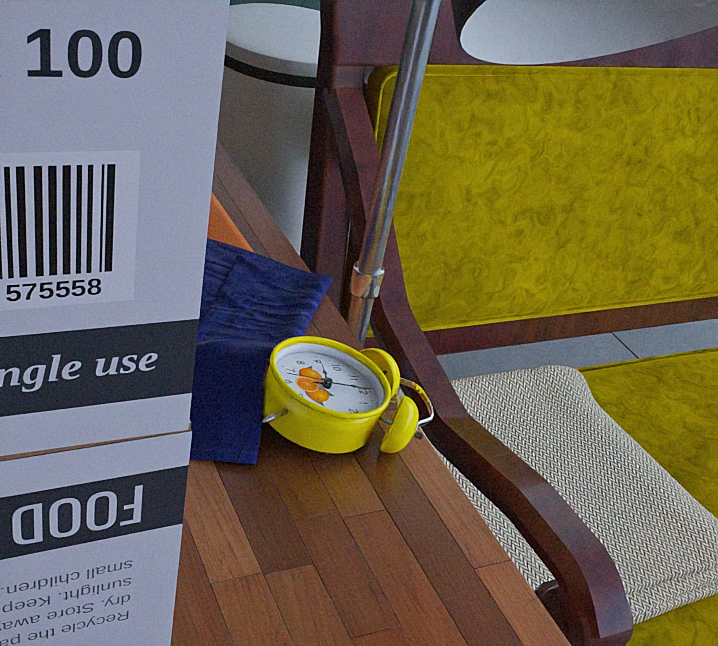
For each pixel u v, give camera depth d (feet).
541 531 2.868
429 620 2.146
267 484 2.417
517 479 3.033
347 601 2.152
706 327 8.437
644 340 8.082
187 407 1.193
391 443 2.503
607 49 2.526
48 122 0.910
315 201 4.141
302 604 2.125
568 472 4.173
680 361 5.228
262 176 6.203
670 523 4.000
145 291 1.067
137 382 1.139
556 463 4.211
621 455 4.321
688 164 4.744
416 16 2.788
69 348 1.072
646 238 4.886
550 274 4.695
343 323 3.075
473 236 4.389
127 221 1.006
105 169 0.961
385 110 3.951
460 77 4.034
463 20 1.987
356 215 3.786
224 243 3.339
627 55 4.380
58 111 0.907
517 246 4.516
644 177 4.689
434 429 3.386
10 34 0.849
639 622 3.631
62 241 0.990
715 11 2.459
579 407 4.565
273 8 6.443
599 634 2.689
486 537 2.390
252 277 3.178
